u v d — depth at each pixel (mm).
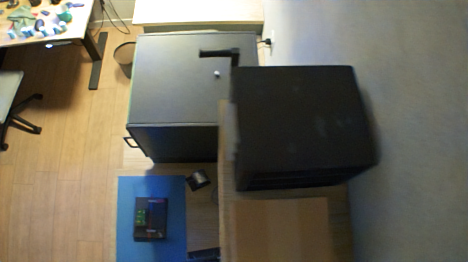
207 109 1050
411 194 402
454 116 313
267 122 501
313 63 850
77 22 1835
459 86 301
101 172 2224
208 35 1169
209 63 1120
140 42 1157
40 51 2646
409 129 411
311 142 488
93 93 2472
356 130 496
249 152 482
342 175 578
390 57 453
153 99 1064
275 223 508
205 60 1125
